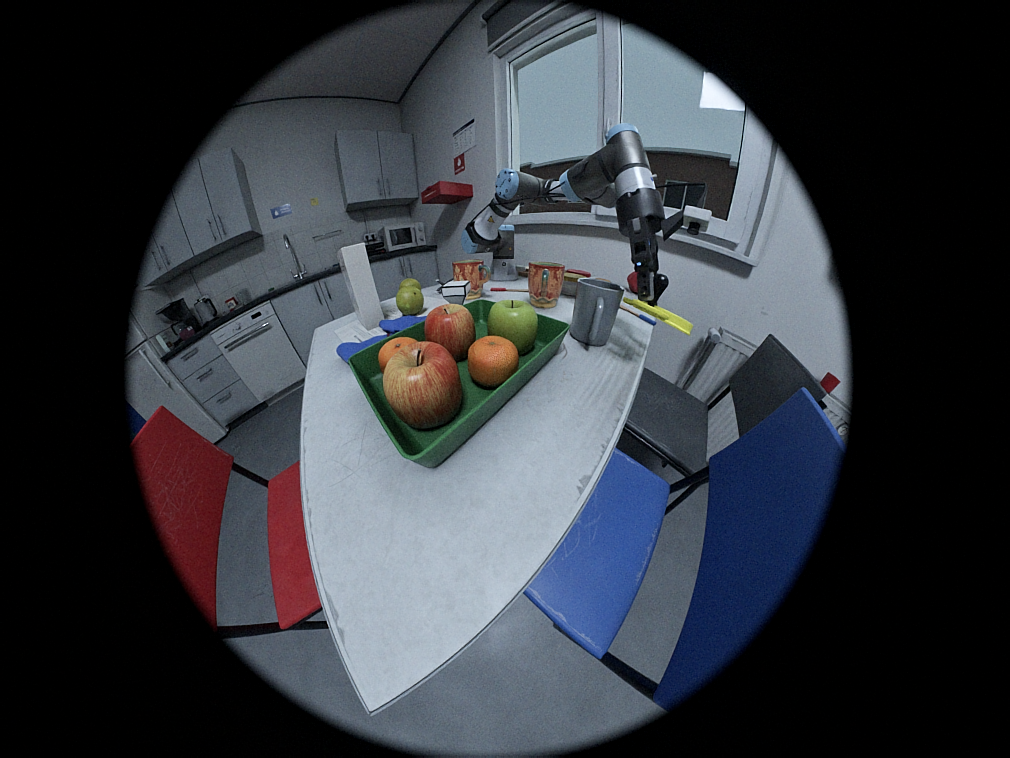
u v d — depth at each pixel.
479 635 0.059
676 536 0.489
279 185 0.764
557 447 0.154
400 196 1.412
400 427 0.169
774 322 0.275
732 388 0.366
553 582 0.234
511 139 0.750
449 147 0.975
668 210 0.452
